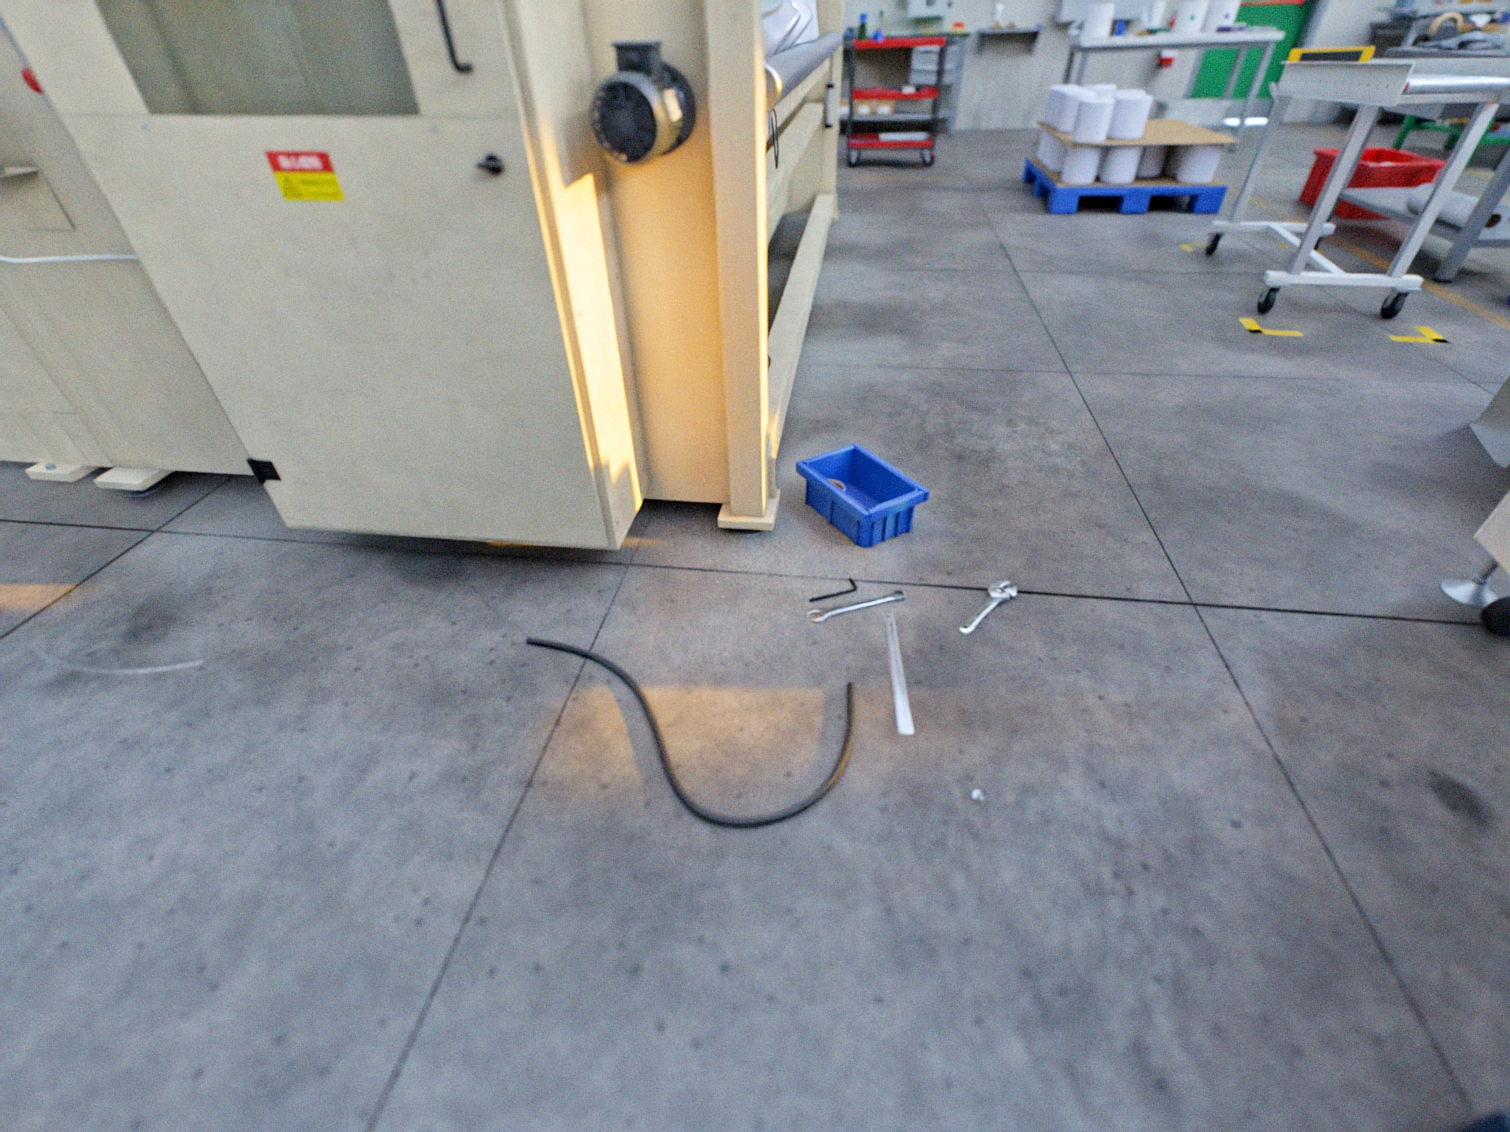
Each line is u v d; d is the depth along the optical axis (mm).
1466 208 3149
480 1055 893
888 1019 913
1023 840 1105
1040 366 2574
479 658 1448
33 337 1762
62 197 1526
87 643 1511
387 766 1242
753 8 1115
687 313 1489
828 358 2682
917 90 5764
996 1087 855
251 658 1464
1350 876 1052
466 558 1722
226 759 1263
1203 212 4349
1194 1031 898
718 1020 916
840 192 5178
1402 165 3923
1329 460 1998
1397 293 2782
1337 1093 847
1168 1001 925
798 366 2627
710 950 985
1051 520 1796
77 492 2005
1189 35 5742
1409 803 1146
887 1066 873
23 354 1847
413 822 1154
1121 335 2796
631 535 1784
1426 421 2165
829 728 1286
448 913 1035
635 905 1037
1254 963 960
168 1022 934
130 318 1689
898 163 6103
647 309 1496
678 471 1743
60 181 1505
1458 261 3128
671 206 1362
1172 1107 838
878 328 2926
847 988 943
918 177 5568
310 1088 871
